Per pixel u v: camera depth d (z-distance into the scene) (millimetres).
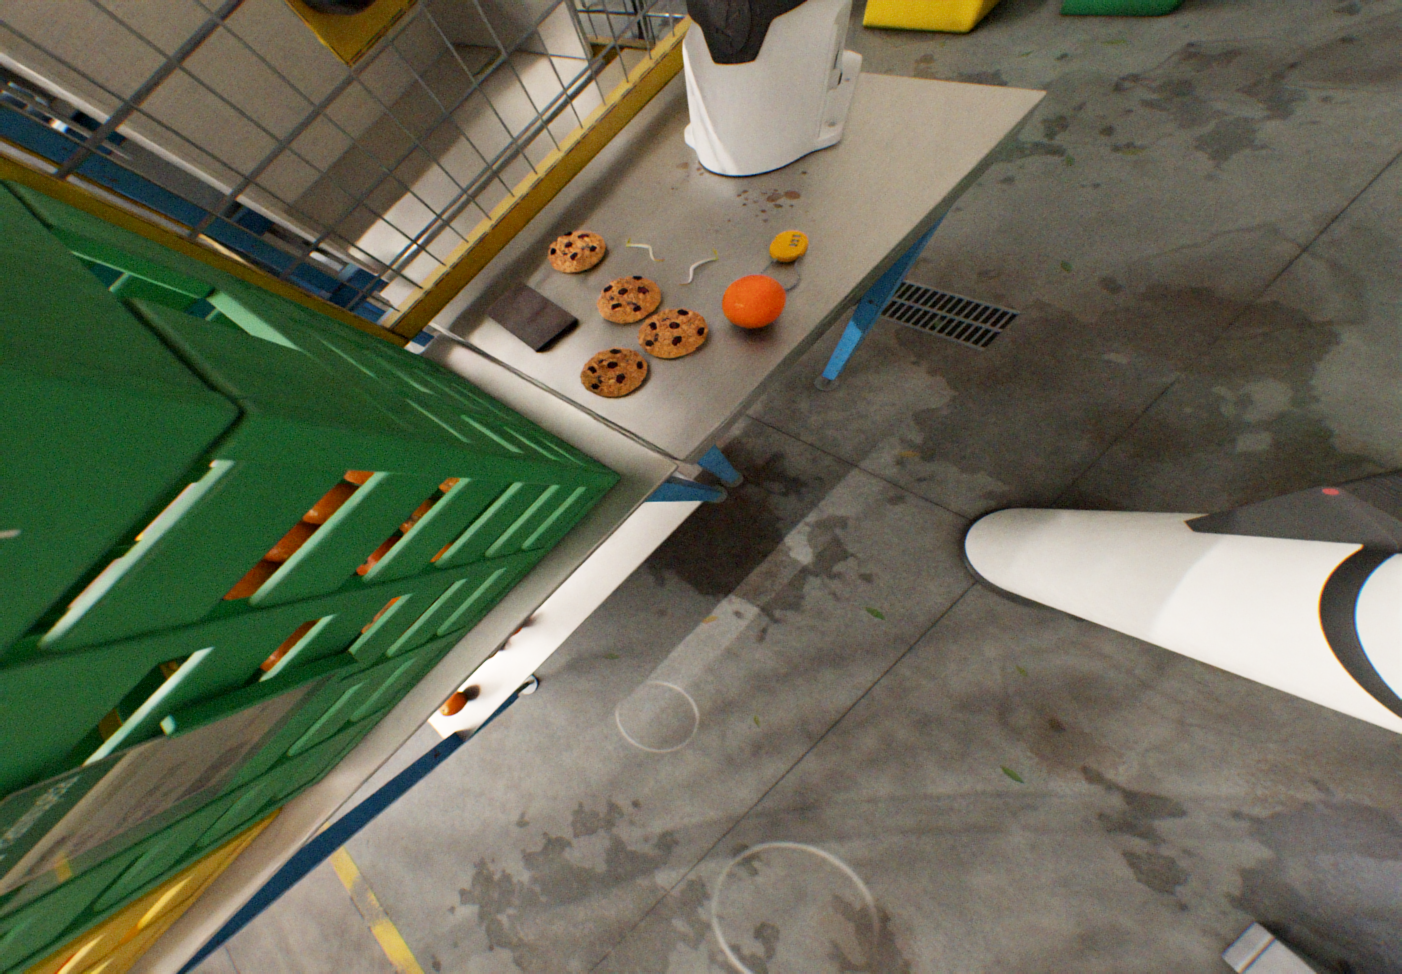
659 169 369
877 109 322
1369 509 295
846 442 950
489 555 224
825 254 300
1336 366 751
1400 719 279
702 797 835
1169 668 702
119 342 77
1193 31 994
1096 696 717
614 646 966
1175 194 905
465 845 935
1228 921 610
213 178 308
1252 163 880
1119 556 477
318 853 509
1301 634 311
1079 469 814
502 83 475
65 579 75
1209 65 961
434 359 380
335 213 496
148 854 189
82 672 91
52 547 70
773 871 771
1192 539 418
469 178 442
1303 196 838
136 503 74
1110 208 934
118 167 368
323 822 287
